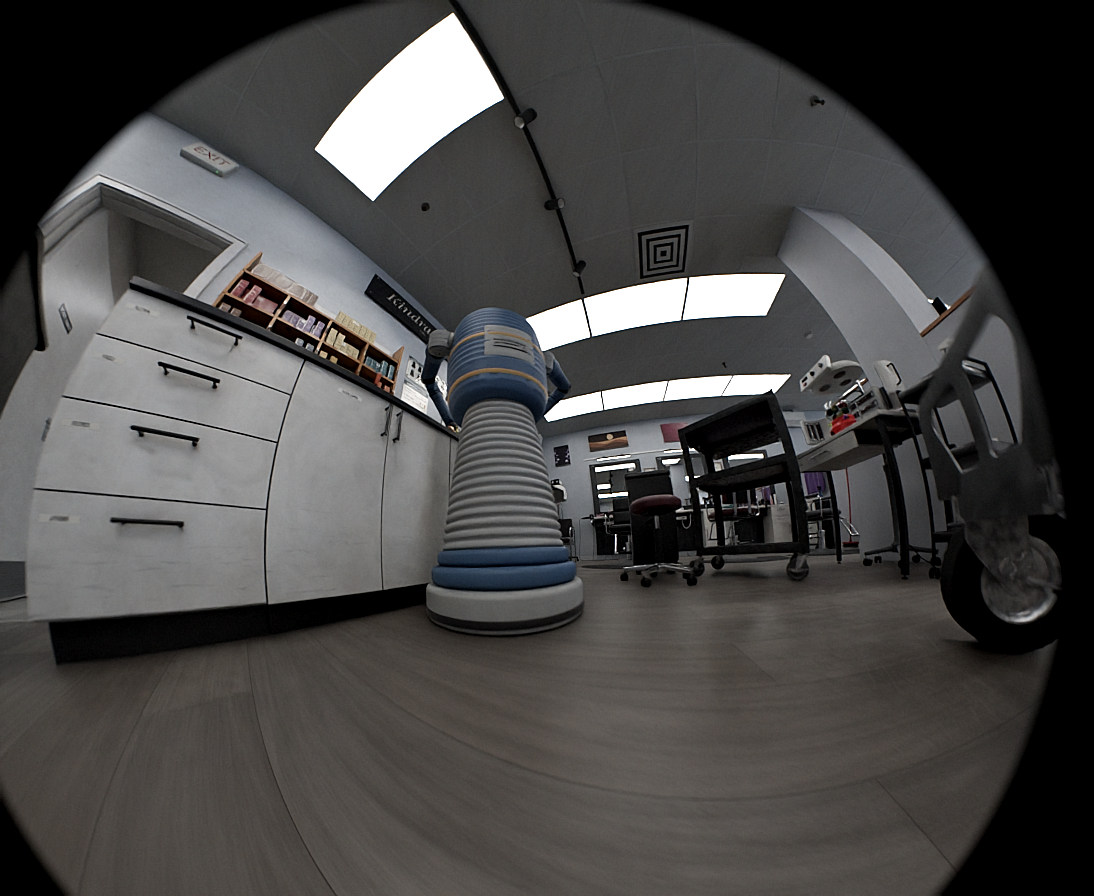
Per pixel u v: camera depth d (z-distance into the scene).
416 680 0.326
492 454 0.674
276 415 0.386
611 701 0.245
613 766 0.140
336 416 0.555
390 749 0.168
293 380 0.405
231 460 0.300
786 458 0.565
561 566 0.634
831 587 0.353
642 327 1.687
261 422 0.353
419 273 1.152
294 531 0.463
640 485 1.521
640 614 0.614
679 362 2.069
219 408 0.248
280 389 0.378
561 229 0.785
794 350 1.007
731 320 1.145
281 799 0.070
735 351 1.521
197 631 0.236
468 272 1.215
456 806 0.111
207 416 0.227
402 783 0.127
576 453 4.485
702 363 1.945
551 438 4.765
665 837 0.059
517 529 0.627
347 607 0.645
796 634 0.231
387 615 0.731
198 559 0.241
